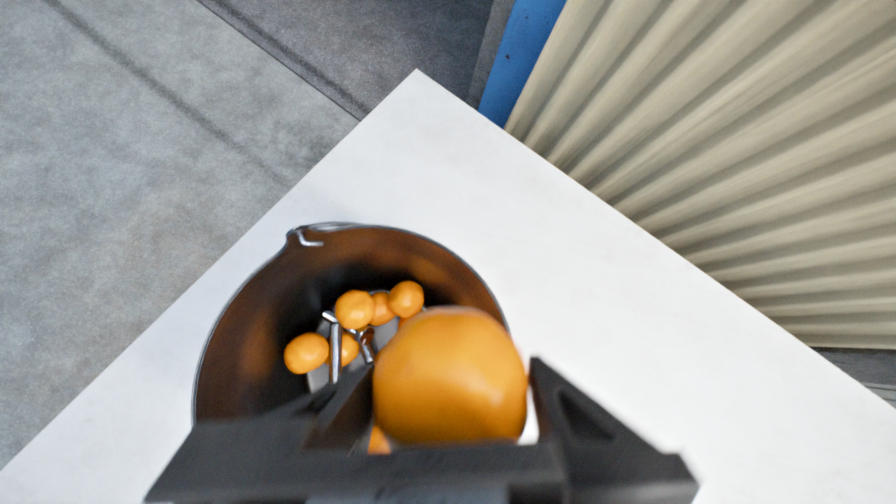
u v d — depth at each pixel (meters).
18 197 1.316
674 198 0.745
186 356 0.511
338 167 0.632
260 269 0.349
